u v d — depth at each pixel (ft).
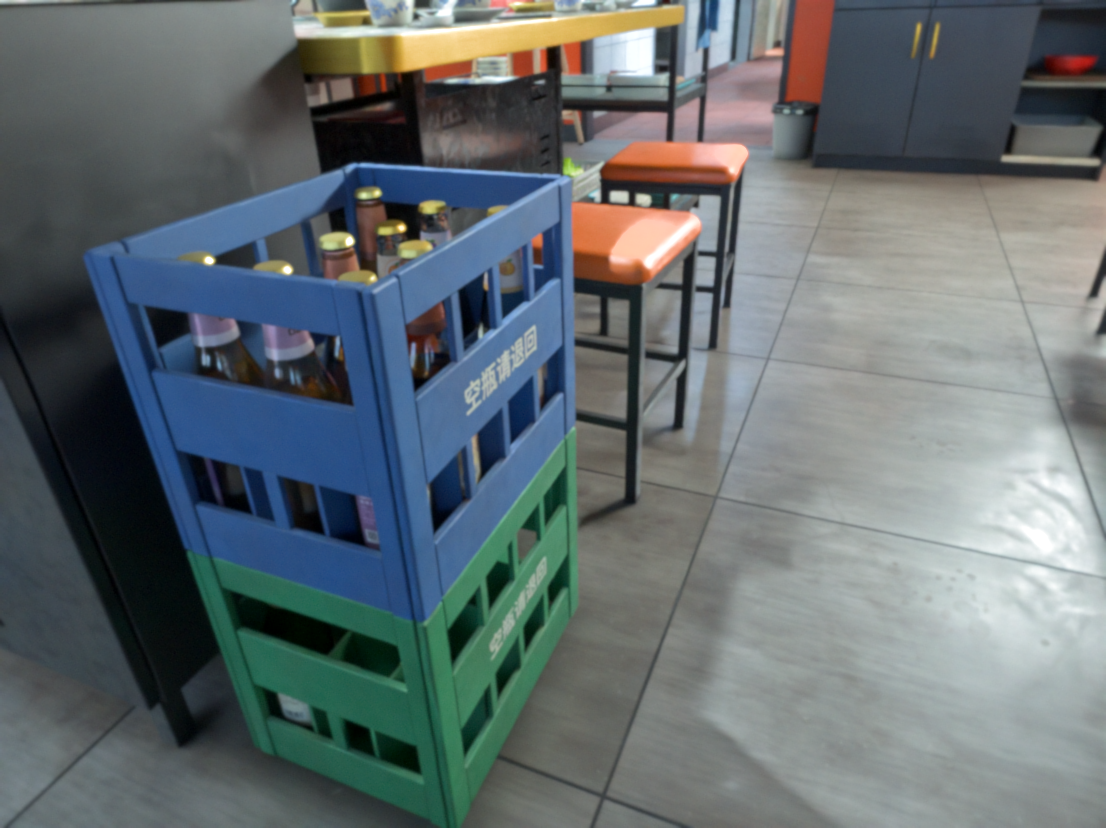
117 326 1.980
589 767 2.795
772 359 5.828
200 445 2.093
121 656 2.562
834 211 9.589
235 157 2.625
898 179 11.046
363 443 1.811
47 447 2.174
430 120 4.315
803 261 7.878
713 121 16.505
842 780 2.717
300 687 2.514
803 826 2.573
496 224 2.071
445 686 2.253
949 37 10.375
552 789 2.722
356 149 4.454
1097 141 10.716
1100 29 10.786
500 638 2.626
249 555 2.258
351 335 1.661
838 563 3.740
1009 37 10.115
